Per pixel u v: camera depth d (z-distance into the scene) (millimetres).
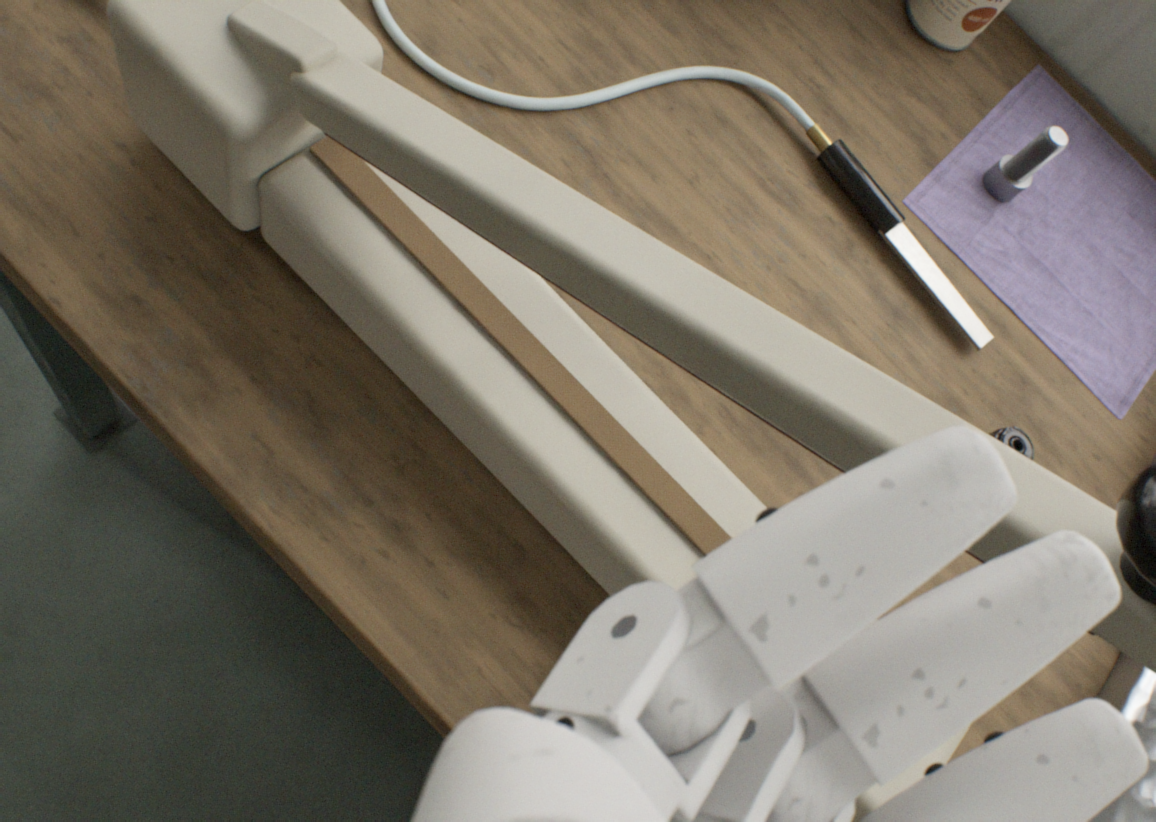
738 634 84
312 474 503
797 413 338
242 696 1204
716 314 353
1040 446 657
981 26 743
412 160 411
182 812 1141
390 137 414
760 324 350
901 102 731
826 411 329
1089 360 696
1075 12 789
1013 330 686
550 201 389
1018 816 98
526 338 489
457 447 532
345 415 519
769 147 676
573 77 645
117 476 1248
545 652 508
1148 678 580
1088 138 782
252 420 504
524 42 642
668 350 369
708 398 591
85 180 521
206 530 1258
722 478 500
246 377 510
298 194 483
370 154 433
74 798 1113
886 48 747
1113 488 664
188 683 1191
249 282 529
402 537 506
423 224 493
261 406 508
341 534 497
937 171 716
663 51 676
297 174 486
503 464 498
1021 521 302
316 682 1235
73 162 522
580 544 496
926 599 99
